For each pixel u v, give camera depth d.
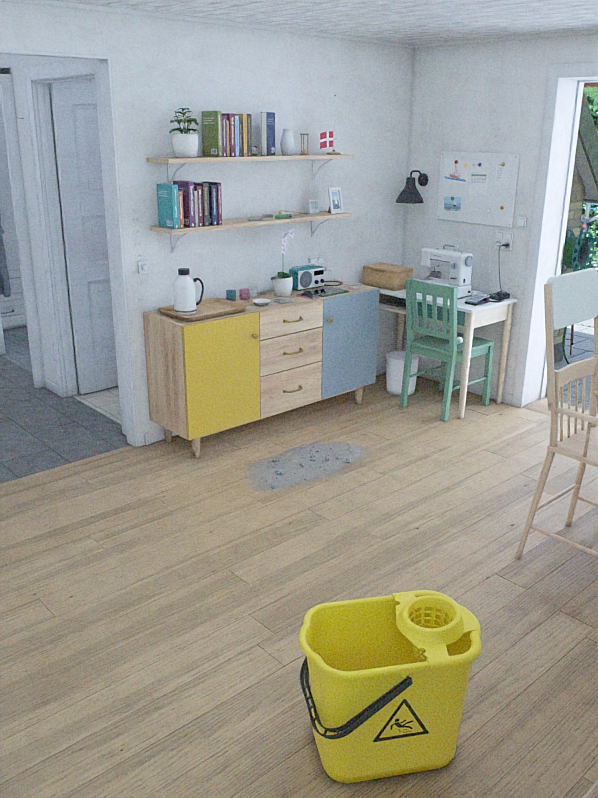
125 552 3.275
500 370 5.029
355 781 2.121
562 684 2.511
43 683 2.490
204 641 2.711
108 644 2.688
